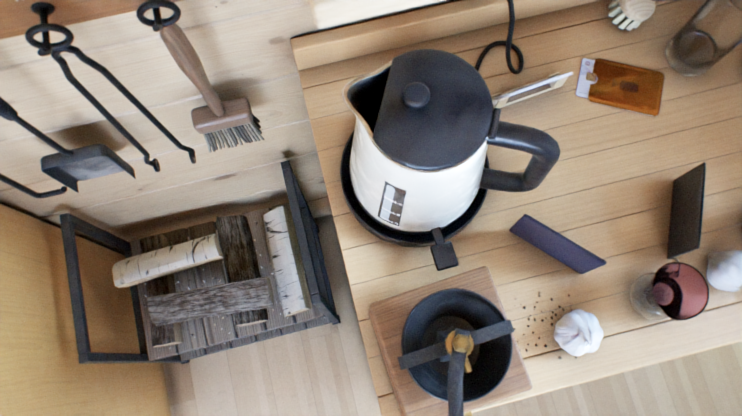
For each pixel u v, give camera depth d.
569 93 0.811
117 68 0.745
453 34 0.828
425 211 0.662
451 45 0.827
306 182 1.362
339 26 0.778
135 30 0.682
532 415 1.570
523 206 0.774
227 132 0.854
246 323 1.277
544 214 0.772
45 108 0.792
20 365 0.960
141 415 1.379
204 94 0.744
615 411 1.573
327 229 1.684
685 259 0.759
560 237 0.682
